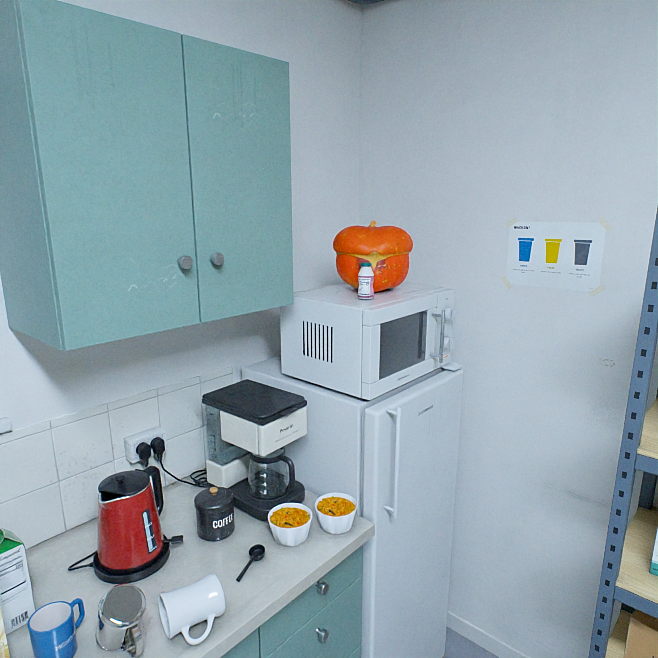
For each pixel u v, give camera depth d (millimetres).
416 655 1845
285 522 1367
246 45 1603
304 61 1791
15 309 1175
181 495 1593
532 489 1865
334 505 1443
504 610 2041
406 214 1997
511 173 1704
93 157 1006
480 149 1757
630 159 1475
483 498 2008
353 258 1561
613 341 1594
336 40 1889
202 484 1654
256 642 1214
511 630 2037
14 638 1076
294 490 1547
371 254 1535
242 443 1439
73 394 1378
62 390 1354
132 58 1031
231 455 1596
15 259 1113
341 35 1904
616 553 1261
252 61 1246
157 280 1153
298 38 1754
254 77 1258
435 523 1782
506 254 1766
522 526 1920
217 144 1211
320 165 1934
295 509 1433
